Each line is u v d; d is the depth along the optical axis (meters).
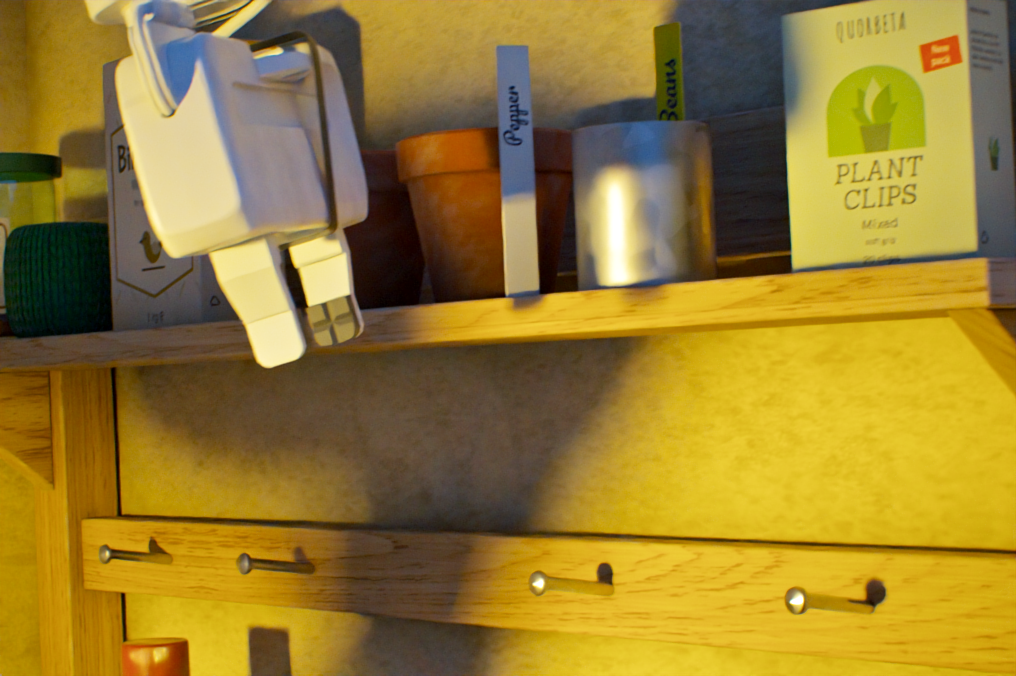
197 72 0.733
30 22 1.612
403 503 1.284
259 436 1.396
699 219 0.957
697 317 0.866
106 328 1.342
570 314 0.922
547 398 1.185
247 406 1.406
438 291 1.048
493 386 1.219
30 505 1.603
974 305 0.764
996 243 0.843
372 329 1.027
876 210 0.858
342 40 1.319
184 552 1.401
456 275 1.035
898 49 0.851
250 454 1.405
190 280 1.212
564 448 1.176
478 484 1.231
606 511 1.152
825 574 0.991
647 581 1.078
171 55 0.738
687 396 1.104
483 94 1.220
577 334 0.959
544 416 1.187
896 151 0.852
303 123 0.858
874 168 0.859
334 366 1.333
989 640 0.922
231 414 1.420
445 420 1.252
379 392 1.299
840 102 0.868
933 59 0.841
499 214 1.025
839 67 0.868
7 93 1.605
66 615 1.495
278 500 1.382
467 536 1.185
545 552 1.136
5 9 1.606
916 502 0.995
